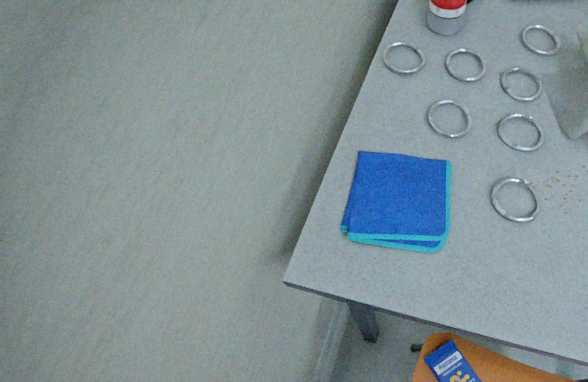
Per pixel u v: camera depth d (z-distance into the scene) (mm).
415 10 683
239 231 457
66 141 216
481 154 579
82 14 204
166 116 293
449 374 715
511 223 541
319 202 536
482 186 560
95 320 271
